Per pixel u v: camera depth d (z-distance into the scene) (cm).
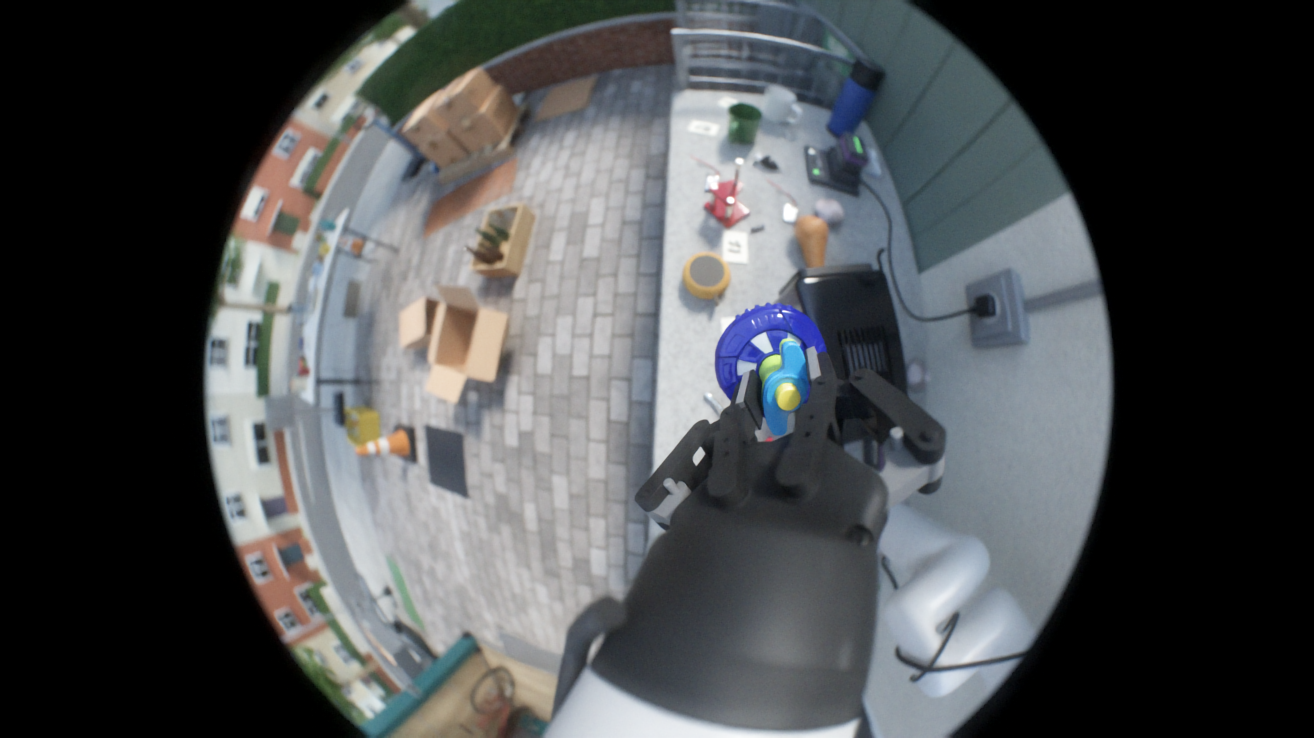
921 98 16.5
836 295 31.3
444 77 89.8
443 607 157.6
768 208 45.9
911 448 6.3
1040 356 11.1
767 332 17.7
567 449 135.7
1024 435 14.1
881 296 30.3
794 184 44.9
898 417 7.2
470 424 144.4
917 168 30.8
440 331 119.1
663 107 128.6
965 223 23.2
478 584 147.8
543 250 137.6
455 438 146.0
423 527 154.8
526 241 136.8
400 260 158.9
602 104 134.4
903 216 41.1
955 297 30.7
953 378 33.0
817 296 31.7
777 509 7.9
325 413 190.5
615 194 132.2
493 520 143.2
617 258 132.1
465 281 145.6
